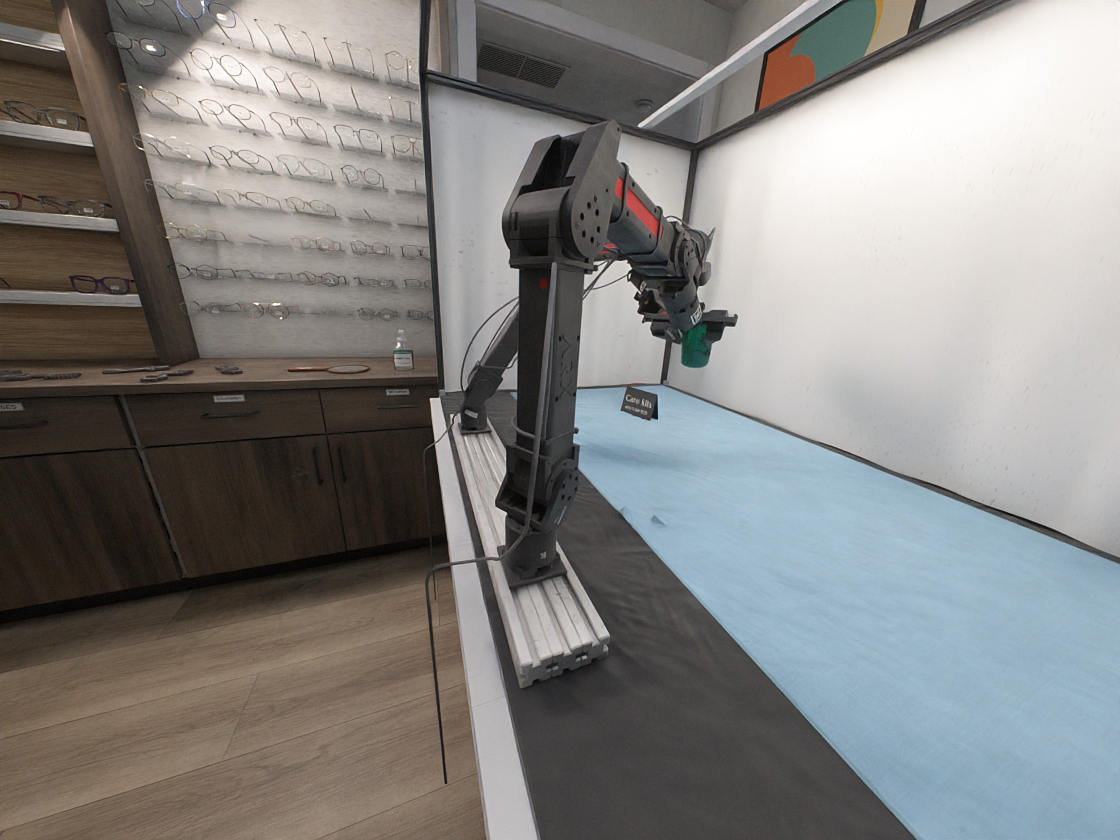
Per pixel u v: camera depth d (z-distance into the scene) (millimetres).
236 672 1044
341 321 1507
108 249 1197
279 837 736
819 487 732
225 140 1219
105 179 1033
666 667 352
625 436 946
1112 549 567
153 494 1186
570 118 1132
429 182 1034
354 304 1506
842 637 394
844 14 1268
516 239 331
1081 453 597
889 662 368
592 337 1411
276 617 1225
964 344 714
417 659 1115
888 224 815
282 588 1342
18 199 999
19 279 1145
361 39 1263
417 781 836
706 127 1826
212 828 742
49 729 884
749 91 1662
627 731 297
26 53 972
